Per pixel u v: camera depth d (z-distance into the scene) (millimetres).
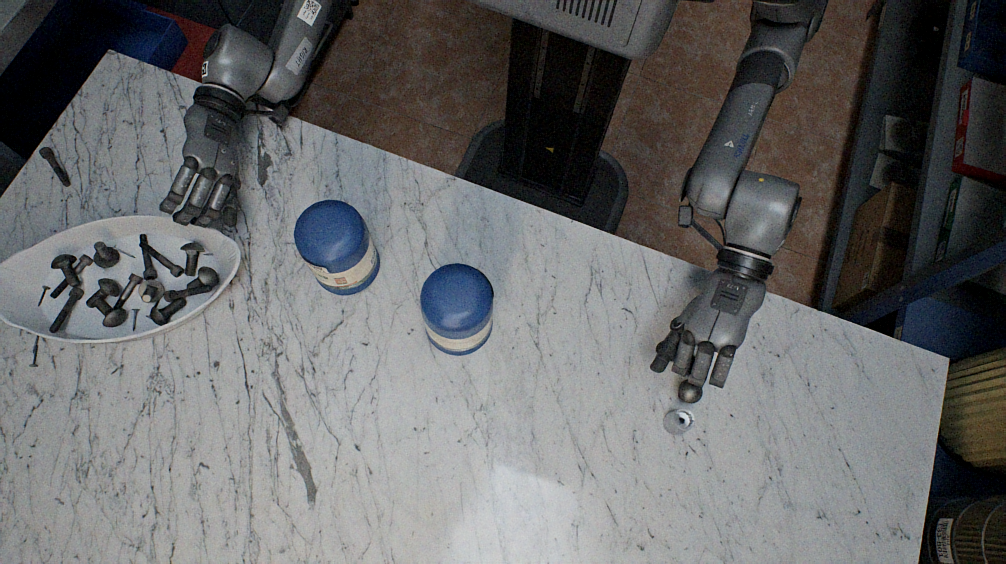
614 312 927
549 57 1155
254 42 885
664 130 1964
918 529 844
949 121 1416
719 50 2069
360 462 847
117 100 1014
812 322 932
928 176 1368
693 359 826
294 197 969
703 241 1847
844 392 900
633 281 944
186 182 819
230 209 859
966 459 1092
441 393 881
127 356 883
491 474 848
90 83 1022
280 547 810
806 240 1859
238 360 886
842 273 1672
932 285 1143
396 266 939
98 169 974
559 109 1282
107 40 1453
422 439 860
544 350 905
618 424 875
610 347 910
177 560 802
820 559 827
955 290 1285
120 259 916
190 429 854
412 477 843
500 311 922
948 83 1449
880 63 1915
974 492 1099
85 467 834
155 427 853
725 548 828
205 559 803
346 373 885
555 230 966
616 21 752
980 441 1038
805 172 1933
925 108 1868
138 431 851
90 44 1448
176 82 1028
